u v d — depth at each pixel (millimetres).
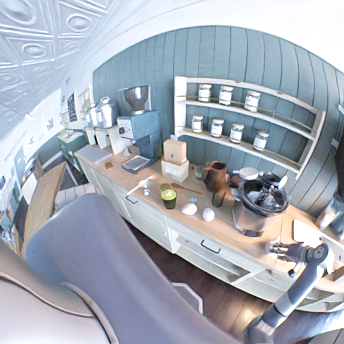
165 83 691
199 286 1183
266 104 514
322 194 596
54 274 53
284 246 412
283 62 269
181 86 620
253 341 159
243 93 536
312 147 435
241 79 484
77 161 2186
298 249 329
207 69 519
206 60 474
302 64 181
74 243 78
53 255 64
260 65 368
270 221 522
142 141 958
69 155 2354
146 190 783
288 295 256
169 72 617
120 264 76
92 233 87
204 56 456
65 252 70
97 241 84
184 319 60
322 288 381
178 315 62
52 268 56
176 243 1217
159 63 580
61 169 873
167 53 500
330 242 561
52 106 1740
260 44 233
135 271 77
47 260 58
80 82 1020
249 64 394
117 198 1217
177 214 702
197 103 616
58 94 1586
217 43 349
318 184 586
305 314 772
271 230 649
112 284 64
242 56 370
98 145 1298
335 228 619
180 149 737
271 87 433
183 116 789
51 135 2599
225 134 758
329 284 365
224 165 767
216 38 313
